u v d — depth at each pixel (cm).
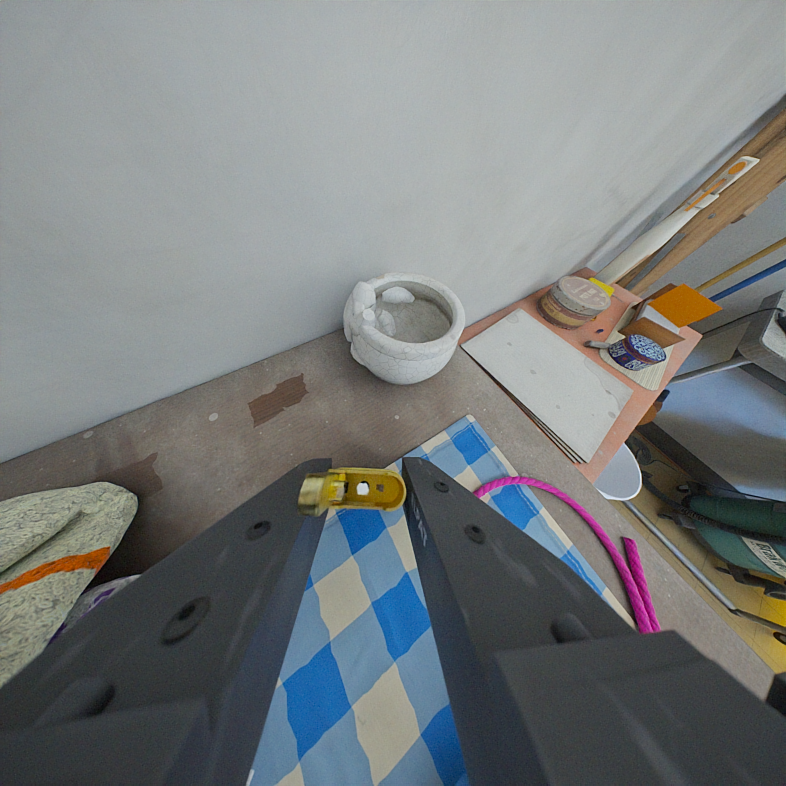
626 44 12.8
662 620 10.5
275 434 13.5
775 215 60.2
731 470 91.5
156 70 5.7
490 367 34.8
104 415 13.0
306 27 6.4
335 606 9.6
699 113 25.1
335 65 7.3
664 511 94.2
